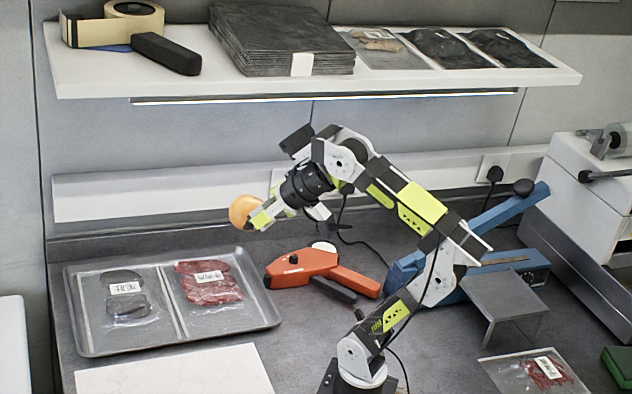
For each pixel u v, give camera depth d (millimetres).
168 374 1396
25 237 1591
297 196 1239
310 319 1590
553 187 1827
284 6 1473
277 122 1662
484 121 1893
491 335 1632
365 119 1749
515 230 2027
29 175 1513
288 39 1314
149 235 1678
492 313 1565
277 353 1487
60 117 1466
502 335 1638
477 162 1909
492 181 1922
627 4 1847
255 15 1399
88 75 1175
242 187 1678
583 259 1750
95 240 1632
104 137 1526
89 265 1609
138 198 1592
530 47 1633
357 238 1881
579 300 1793
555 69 1531
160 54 1236
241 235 1778
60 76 1157
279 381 1423
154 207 1620
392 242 1889
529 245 1931
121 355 1421
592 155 1727
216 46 1363
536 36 1797
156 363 1415
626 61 1959
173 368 1411
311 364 1475
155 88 1191
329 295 1669
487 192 2048
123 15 1280
